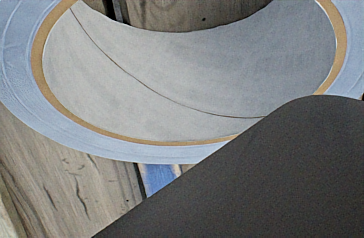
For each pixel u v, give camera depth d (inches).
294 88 8.51
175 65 9.46
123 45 9.35
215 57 9.51
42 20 6.71
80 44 8.72
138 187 13.44
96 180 13.07
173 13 9.53
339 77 7.96
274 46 9.10
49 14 6.65
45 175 12.73
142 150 8.83
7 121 11.23
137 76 9.16
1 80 7.40
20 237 13.86
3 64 7.20
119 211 14.19
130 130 8.59
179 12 9.52
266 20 9.43
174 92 9.18
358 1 6.94
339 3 6.95
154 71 9.32
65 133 8.34
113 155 8.86
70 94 8.10
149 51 9.51
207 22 9.75
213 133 8.80
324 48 8.03
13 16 6.64
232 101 9.01
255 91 8.94
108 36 9.26
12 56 7.11
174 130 8.82
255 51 9.29
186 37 9.78
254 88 8.98
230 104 8.99
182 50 9.64
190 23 9.73
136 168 12.91
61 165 12.50
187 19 9.66
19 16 6.64
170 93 9.16
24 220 14.11
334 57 7.65
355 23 7.21
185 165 12.93
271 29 9.28
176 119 8.93
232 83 9.18
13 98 7.68
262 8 9.62
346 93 8.25
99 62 8.89
